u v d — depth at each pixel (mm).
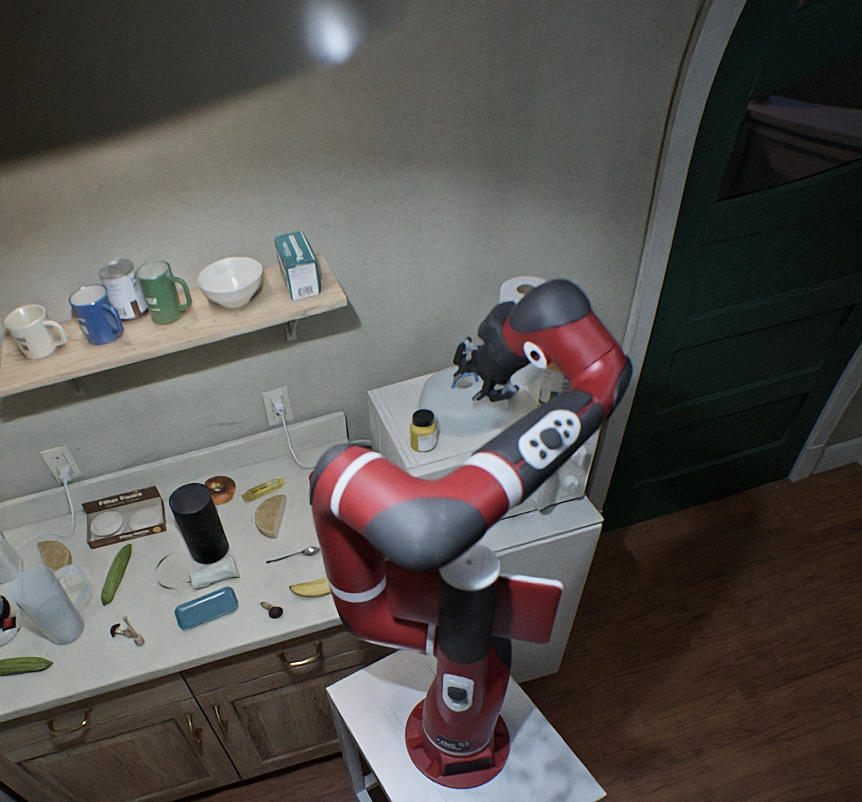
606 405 938
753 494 2663
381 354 1777
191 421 1793
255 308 1423
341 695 1495
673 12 1316
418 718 1422
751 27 1382
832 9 1414
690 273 1811
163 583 1671
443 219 1543
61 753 1753
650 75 1389
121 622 1612
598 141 1477
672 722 2136
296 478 1842
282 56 226
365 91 1304
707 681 2202
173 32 208
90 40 201
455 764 1301
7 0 194
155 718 1722
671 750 2079
